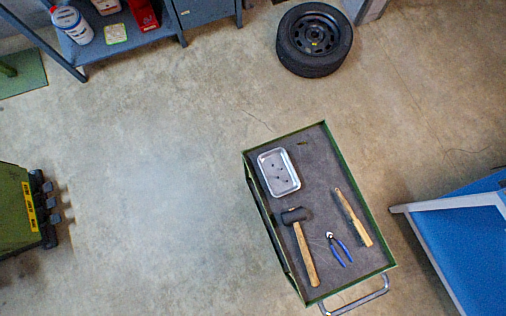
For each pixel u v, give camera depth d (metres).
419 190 1.947
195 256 1.836
